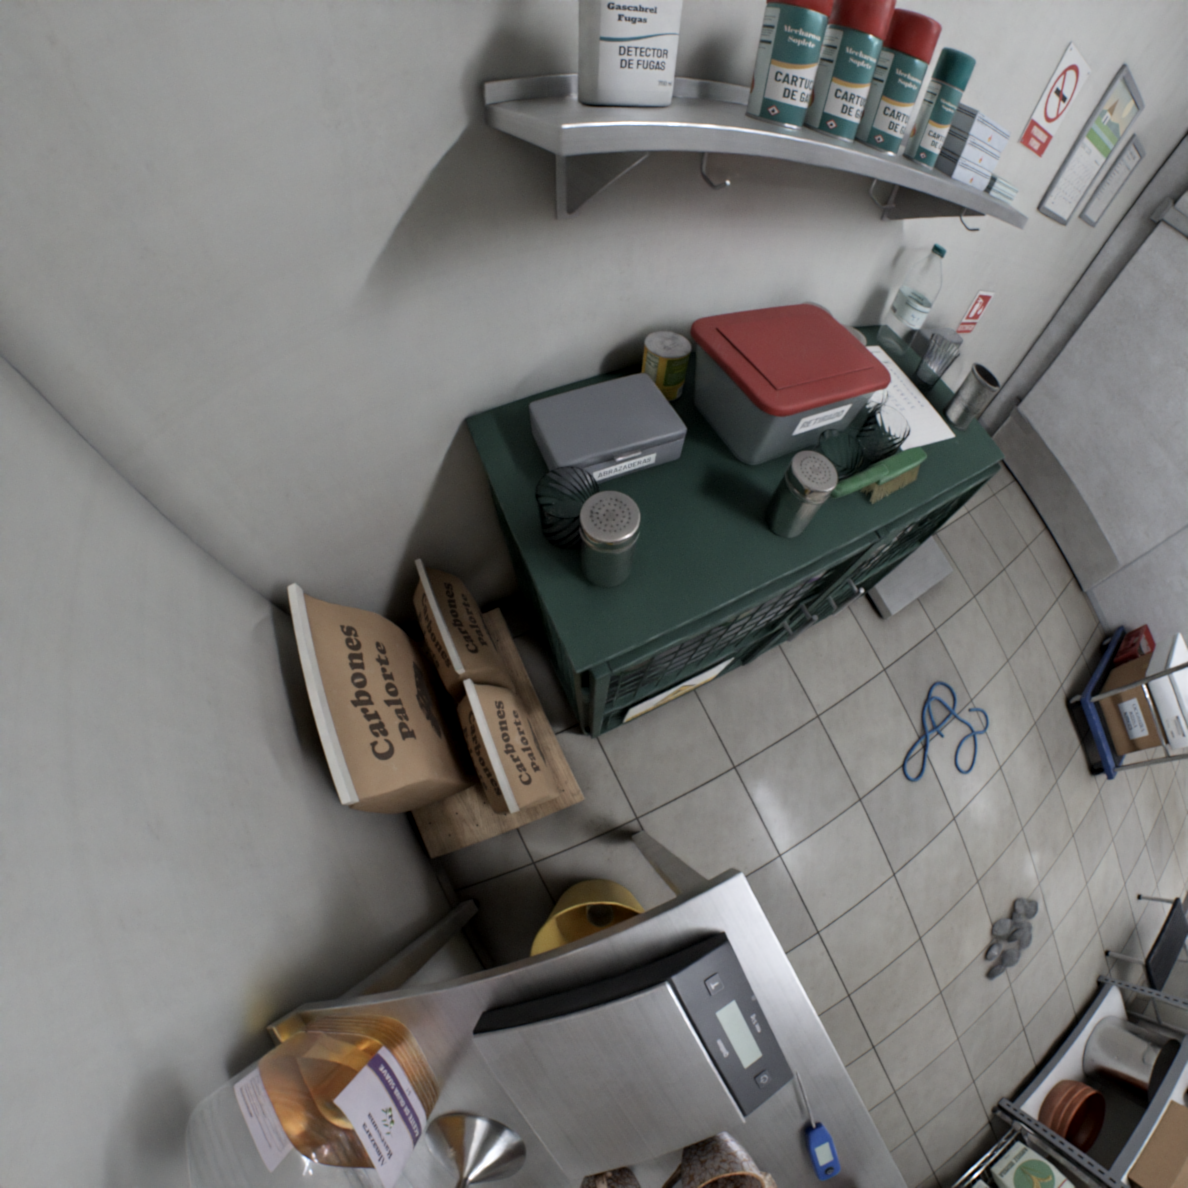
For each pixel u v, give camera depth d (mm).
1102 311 965
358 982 500
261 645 779
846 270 761
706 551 661
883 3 146
